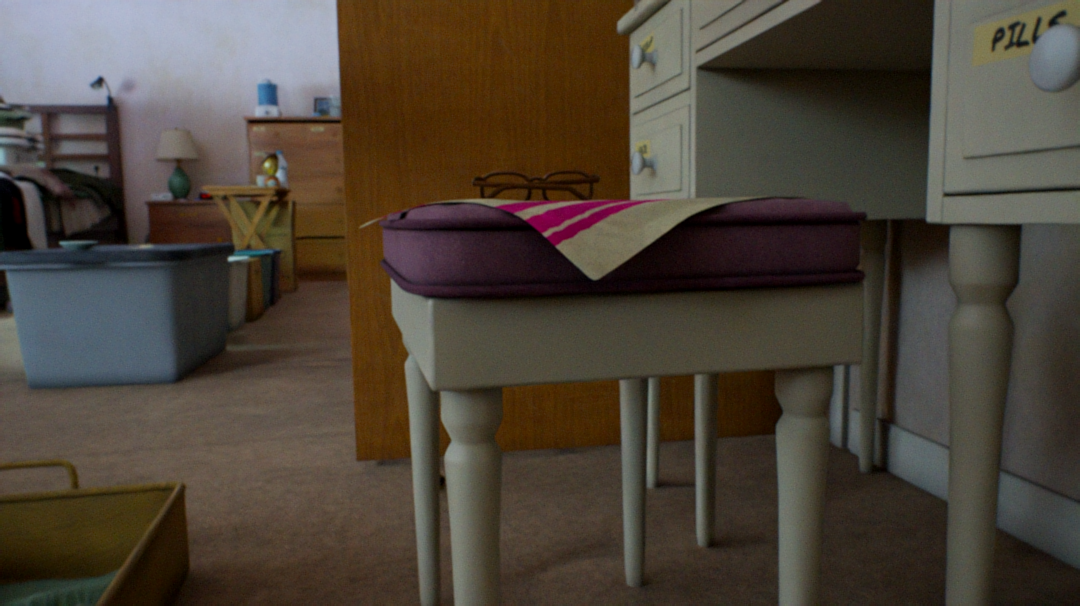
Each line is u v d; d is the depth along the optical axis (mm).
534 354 526
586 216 509
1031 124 472
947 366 1273
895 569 1033
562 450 1586
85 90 6161
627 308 538
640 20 1211
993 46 499
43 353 2245
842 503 1271
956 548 579
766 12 819
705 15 963
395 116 1425
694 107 1024
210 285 2647
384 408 1480
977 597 575
